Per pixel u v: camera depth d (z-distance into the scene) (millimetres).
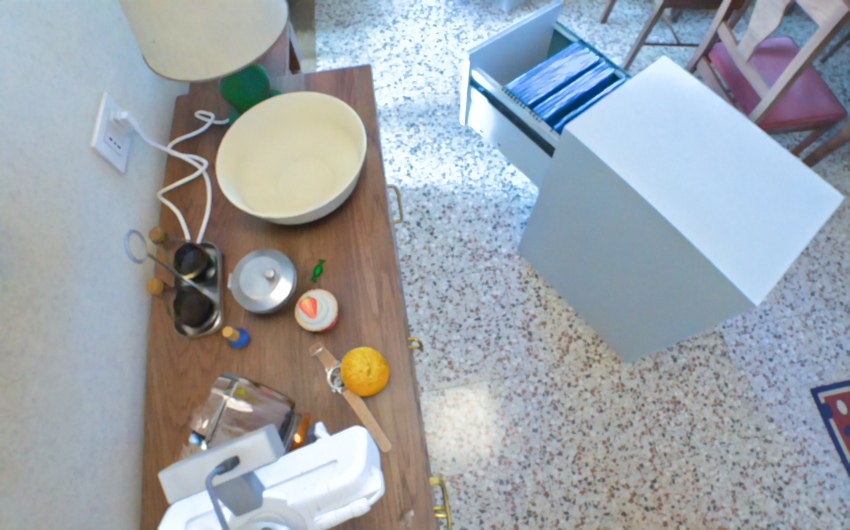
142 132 778
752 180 974
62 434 501
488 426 1452
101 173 647
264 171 798
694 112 1050
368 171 829
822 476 1378
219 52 596
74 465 511
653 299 1154
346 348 701
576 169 1087
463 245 1705
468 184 1810
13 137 494
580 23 2212
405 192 1793
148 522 594
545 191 1269
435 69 2059
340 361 693
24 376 464
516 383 1508
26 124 514
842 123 1990
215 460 299
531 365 1532
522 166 1346
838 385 1492
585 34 2178
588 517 1339
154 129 823
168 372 680
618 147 1001
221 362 689
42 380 486
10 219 475
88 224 604
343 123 784
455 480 1385
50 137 550
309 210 671
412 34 2155
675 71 1105
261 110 761
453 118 1942
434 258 1683
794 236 918
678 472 1389
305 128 816
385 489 621
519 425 1454
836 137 1466
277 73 969
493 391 1497
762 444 1420
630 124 1029
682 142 1012
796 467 1389
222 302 717
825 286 1651
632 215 1019
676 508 1345
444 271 1664
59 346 519
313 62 2078
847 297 1633
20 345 465
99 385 578
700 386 1500
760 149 1010
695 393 1491
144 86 799
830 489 1362
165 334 704
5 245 465
